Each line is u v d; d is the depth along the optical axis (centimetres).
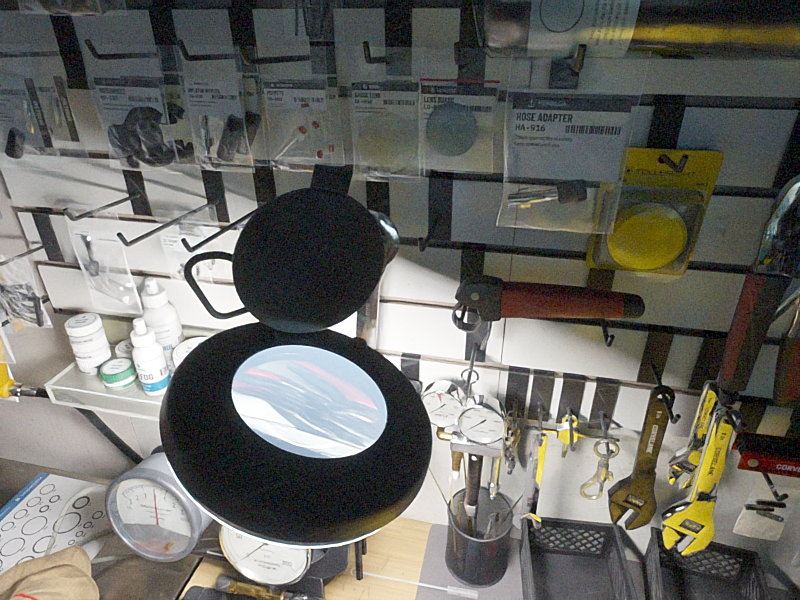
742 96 45.0
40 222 67.1
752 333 46.8
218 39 51.4
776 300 45.0
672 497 68.1
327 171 28.1
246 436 24.5
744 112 44.4
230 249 62.8
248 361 29.3
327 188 28.5
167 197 61.3
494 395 64.3
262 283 29.2
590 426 63.0
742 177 46.8
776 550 68.4
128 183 61.3
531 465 60.0
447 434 60.5
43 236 68.1
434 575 72.3
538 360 60.5
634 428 62.0
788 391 48.7
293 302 30.6
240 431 24.7
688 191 46.8
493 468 60.4
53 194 64.8
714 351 54.9
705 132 45.8
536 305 50.8
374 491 24.9
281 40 50.1
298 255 29.5
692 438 57.0
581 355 59.0
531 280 56.0
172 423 24.6
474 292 51.6
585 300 49.5
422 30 46.9
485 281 51.3
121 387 65.7
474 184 52.5
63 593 67.9
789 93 43.1
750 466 52.9
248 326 32.0
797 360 47.1
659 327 56.0
